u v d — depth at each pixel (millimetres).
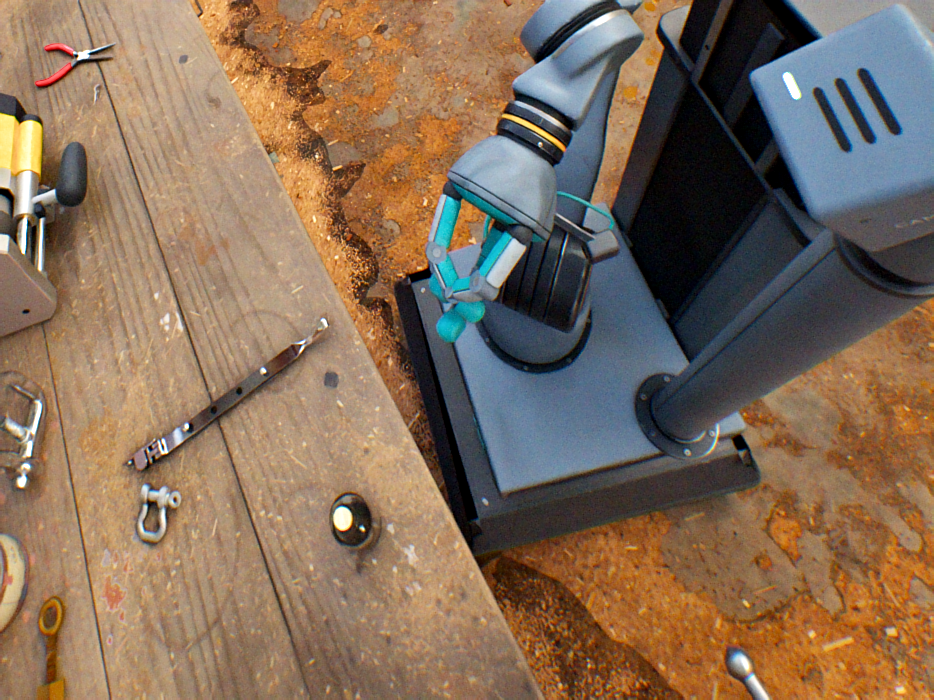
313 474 622
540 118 502
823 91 259
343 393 653
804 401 1197
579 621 1130
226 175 841
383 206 1670
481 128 1703
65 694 588
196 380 708
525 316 786
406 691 517
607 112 711
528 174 490
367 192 1705
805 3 459
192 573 608
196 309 753
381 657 533
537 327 781
